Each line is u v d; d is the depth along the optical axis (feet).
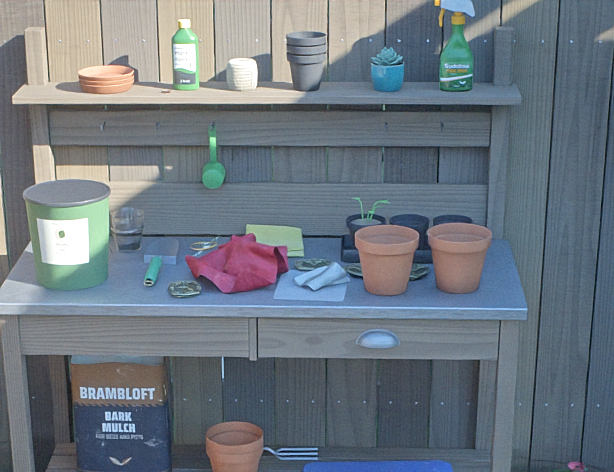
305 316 11.401
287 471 13.332
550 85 12.420
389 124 12.483
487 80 12.437
